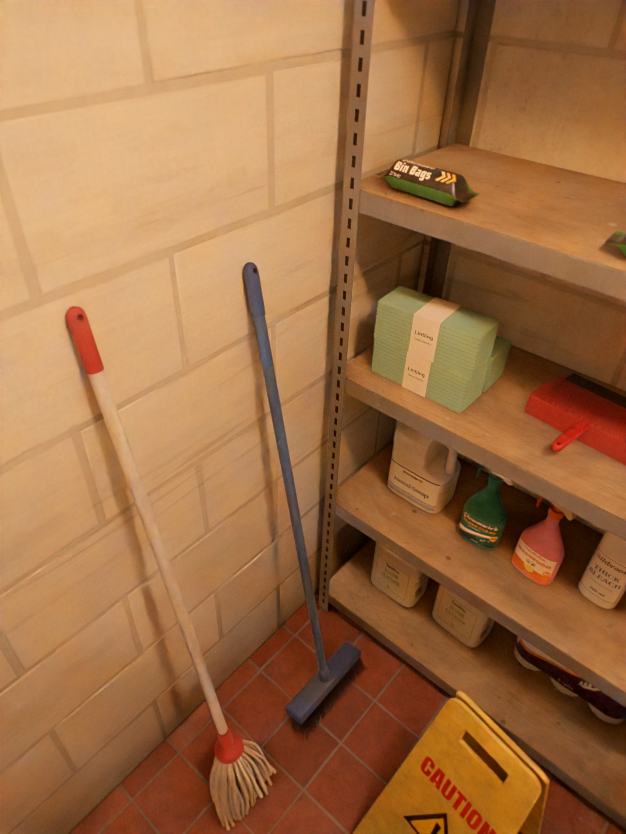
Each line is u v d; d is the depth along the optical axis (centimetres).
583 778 151.6
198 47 81.6
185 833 149.2
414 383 132.1
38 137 71.1
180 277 97.0
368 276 140.6
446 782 120.3
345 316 127.6
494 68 122.7
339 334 131.4
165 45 77.9
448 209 103.4
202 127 87.9
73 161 75.5
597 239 94.8
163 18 76.2
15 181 71.3
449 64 127.8
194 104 85.2
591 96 113.6
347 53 103.7
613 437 116.0
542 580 143.8
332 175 114.8
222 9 81.8
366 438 180.0
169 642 144.9
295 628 192.7
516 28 116.6
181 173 88.6
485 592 143.5
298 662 184.0
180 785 157.3
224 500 136.0
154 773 159.4
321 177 112.7
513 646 178.9
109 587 118.3
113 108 76.5
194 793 155.9
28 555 98.7
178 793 155.9
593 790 149.5
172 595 113.4
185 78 82.4
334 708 173.5
